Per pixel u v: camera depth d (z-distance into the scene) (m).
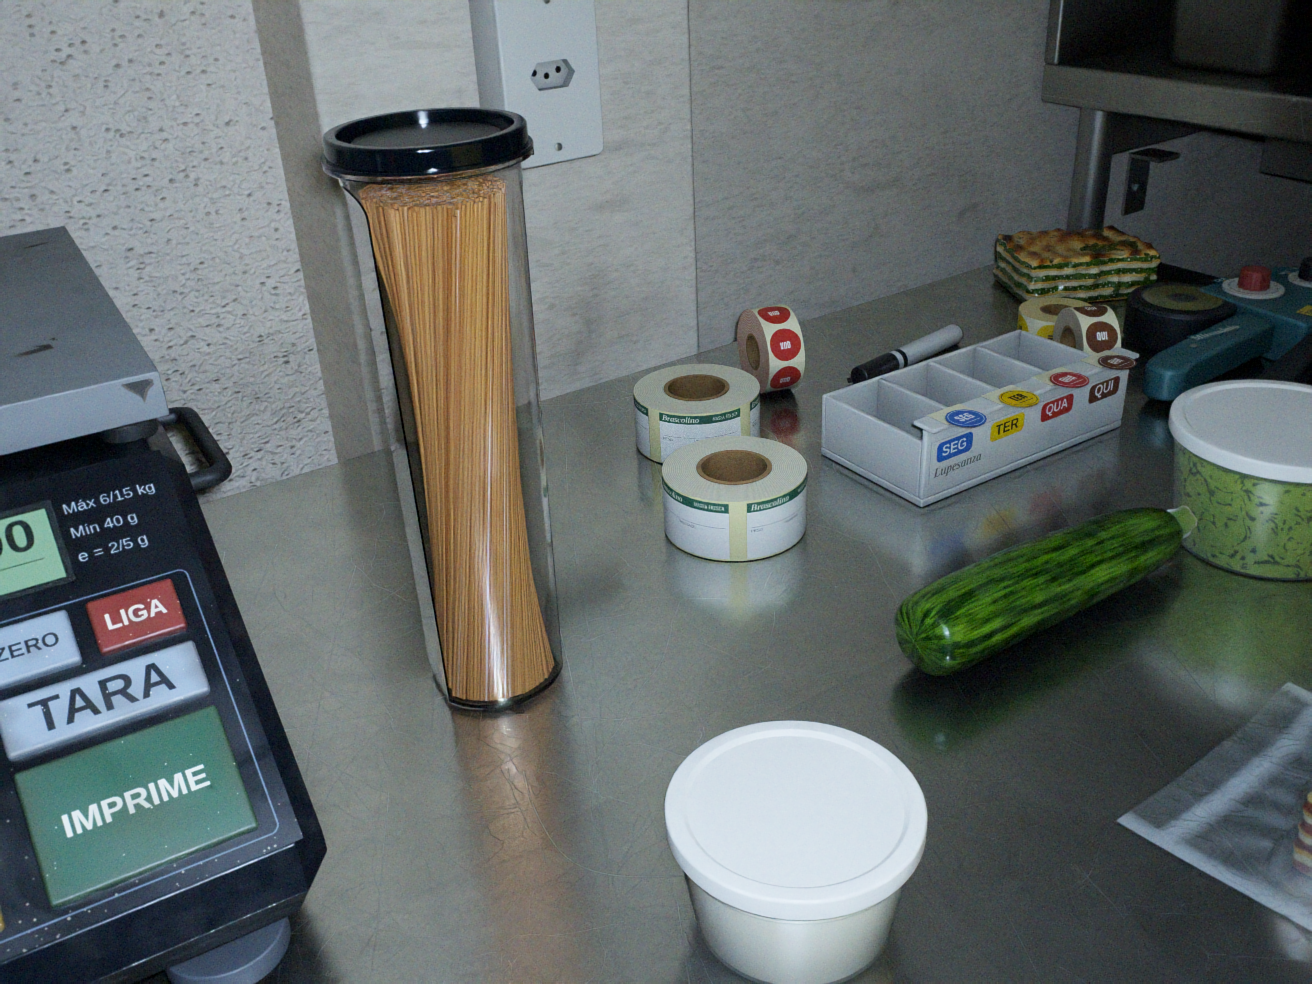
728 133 1.104
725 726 0.601
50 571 0.437
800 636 0.665
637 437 0.874
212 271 0.889
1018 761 0.569
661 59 0.921
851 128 1.184
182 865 0.401
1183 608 0.672
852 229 1.234
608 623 0.685
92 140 0.813
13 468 0.463
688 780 0.483
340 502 0.828
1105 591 0.655
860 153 1.203
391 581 0.735
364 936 0.495
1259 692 0.605
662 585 0.717
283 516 0.815
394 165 0.482
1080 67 1.257
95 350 0.495
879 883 0.431
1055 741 0.580
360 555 0.764
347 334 0.881
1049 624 0.639
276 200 0.896
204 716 0.423
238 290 0.905
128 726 0.418
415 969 0.479
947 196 1.295
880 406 0.863
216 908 0.404
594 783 0.569
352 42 0.787
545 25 0.809
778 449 0.776
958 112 1.258
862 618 0.678
